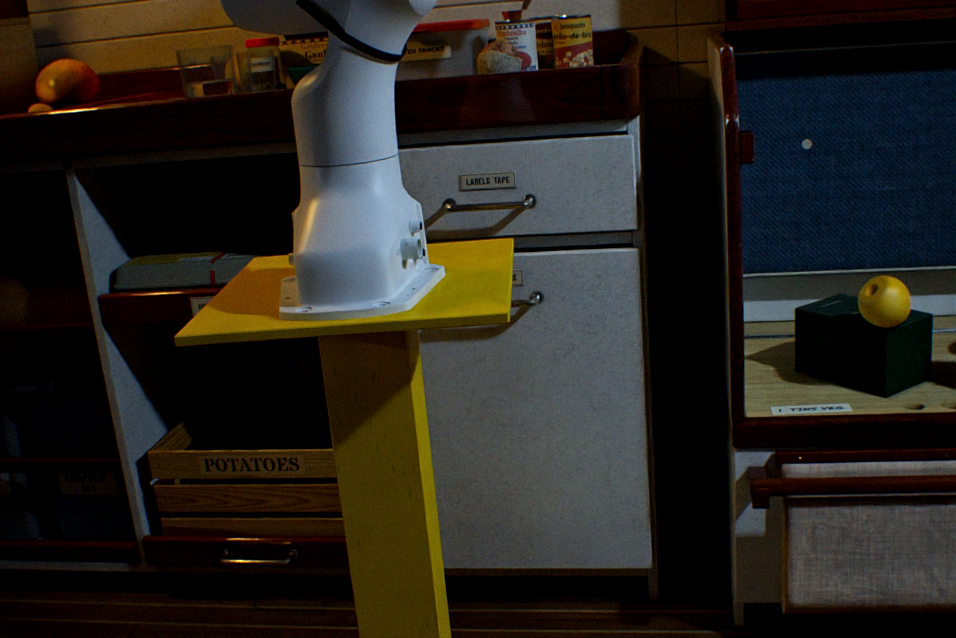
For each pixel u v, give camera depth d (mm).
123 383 2014
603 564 1919
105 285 1960
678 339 2366
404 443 1248
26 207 2487
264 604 2045
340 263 1107
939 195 2093
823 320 1896
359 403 1235
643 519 1881
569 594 1994
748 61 2104
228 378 2496
